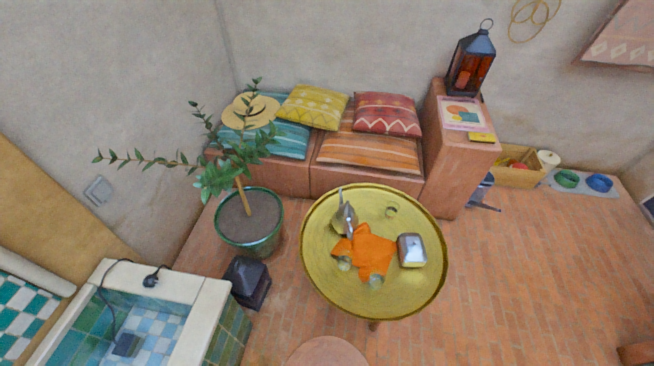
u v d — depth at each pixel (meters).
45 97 0.780
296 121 1.575
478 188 1.618
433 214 1.656
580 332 1.290
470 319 1.323
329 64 1.702
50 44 0.774
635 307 1.364
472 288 1.419
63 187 0.864
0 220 0.669
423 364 1.205
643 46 1.207
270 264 1.495
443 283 1.013
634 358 1.164
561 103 1.626
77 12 0.833
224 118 1.654
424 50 1.542
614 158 1.836
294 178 1.637
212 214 1.700
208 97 1.601
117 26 0.969
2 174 0.661
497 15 1.359
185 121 1.421
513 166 1.838
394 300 0.994
